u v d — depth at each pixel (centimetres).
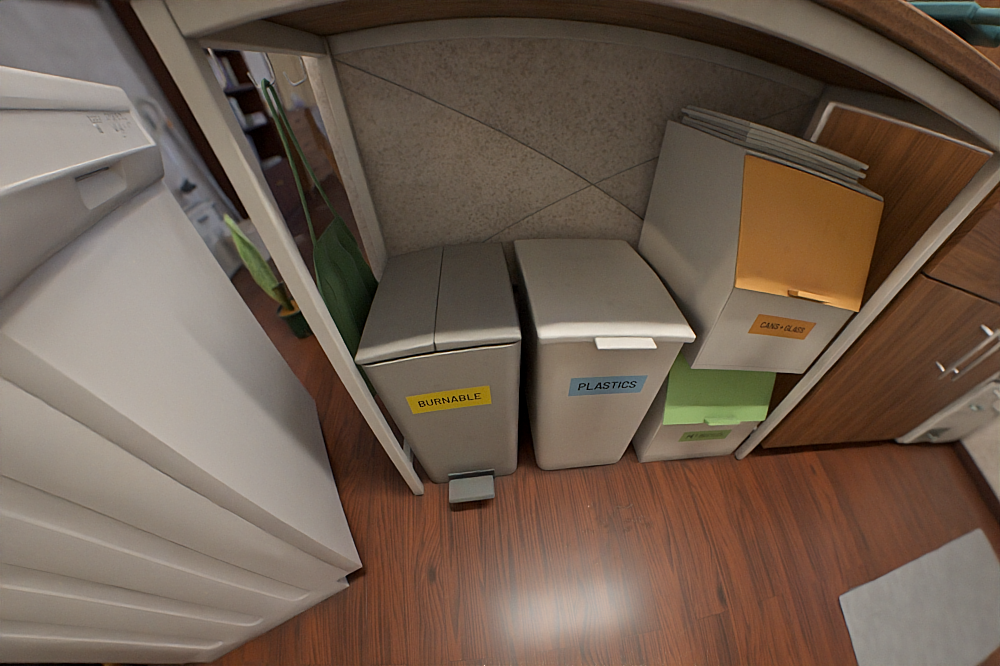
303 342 115.0
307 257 155.6
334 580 67.2
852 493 87.0
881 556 77.0
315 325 35.4
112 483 20.9
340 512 72.5
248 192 19.3
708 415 72.0
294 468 55.7
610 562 77.8
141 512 25.3
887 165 30.4
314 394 101.3
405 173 47.2
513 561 77.8
